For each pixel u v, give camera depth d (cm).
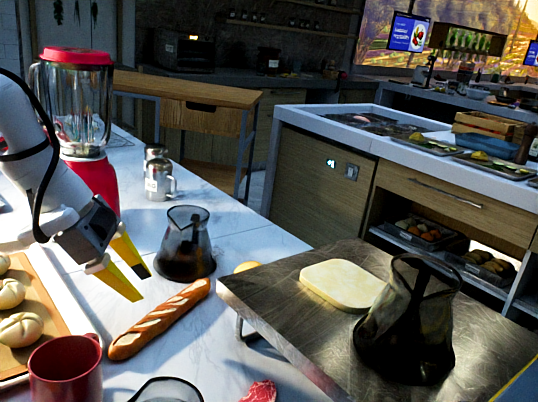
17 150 55.3
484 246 219.7
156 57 364.7
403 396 50.8
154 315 72.6
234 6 408.3
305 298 66.6
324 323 61.5
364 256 81.7
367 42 539.9
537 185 169.1
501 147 208.0
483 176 178.6
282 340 58.0
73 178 61.1
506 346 62.0
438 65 658.6
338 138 233.5
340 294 66.7
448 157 198.5
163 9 367.6
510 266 211.3
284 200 279.0
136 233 103.4
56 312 73.5
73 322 72.1
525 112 402.3
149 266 91.0
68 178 60.3
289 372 68.4
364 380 52.3
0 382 59.3
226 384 64.5
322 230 257.4
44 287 79.3
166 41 348.3
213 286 87.3
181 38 335.9
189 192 131.0
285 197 277.8
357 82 469.2
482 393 52.9
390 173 215.7
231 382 65.0
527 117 400.6
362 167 228.2
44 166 57.9
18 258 86.6
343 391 50.6
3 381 59.5
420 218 244.7
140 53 369.2
